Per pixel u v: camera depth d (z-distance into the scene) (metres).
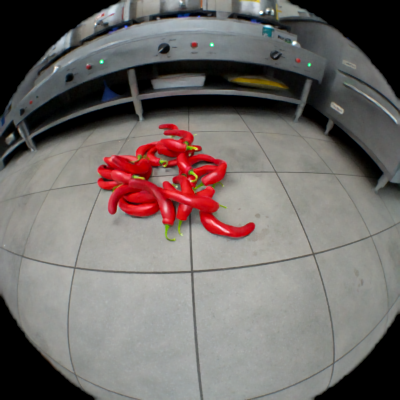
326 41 0.350
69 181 0.476
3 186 0.509
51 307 0.214
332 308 0.234
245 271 0.304
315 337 0.202
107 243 0.335
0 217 0.349
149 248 0.333
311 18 0.244
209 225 0.339
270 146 0.601
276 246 0.337
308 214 0.391
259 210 0.399
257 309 0.256
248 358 0.196
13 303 0.151
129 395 0.123
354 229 0.355
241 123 0.734
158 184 0.455
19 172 0.573
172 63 0.997
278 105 1.027
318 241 0.339
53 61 0.430
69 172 0.510
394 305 0.153
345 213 0.392
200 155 0.494
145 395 0.133
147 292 0.274
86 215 0.383
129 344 0.206
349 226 0.362
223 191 0.439
